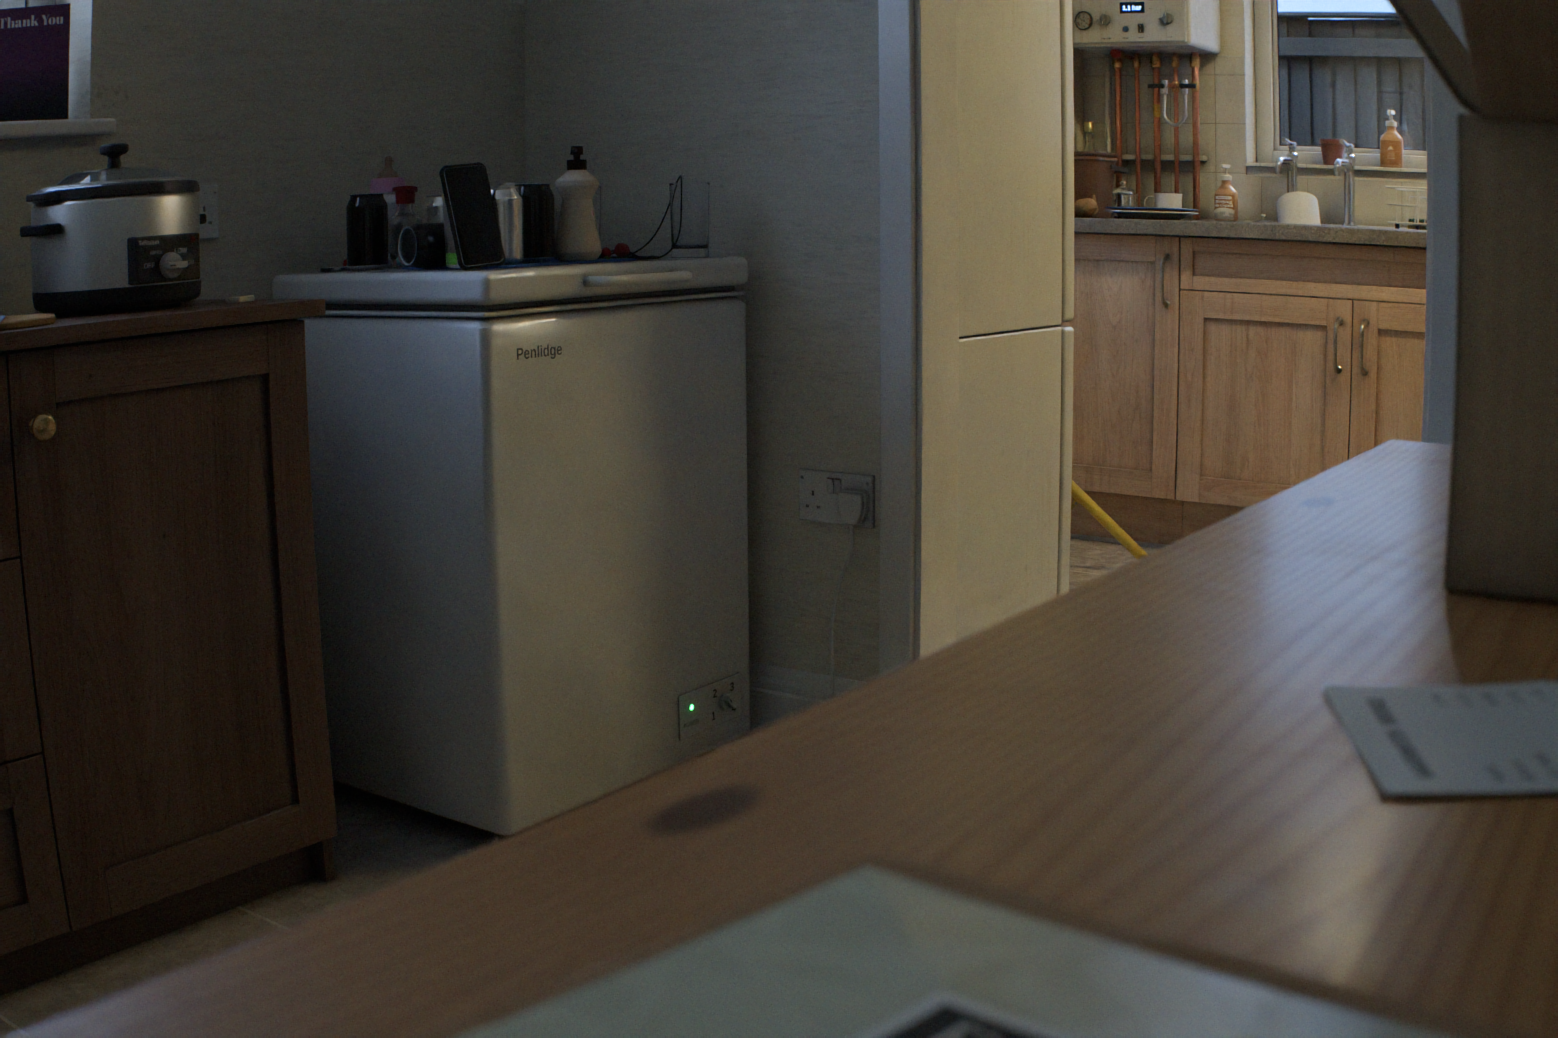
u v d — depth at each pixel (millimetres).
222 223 2467
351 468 2427
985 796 327
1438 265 2081
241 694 2097
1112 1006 228
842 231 2646
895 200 2563
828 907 266
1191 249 4284
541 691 2391
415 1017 233
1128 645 440
